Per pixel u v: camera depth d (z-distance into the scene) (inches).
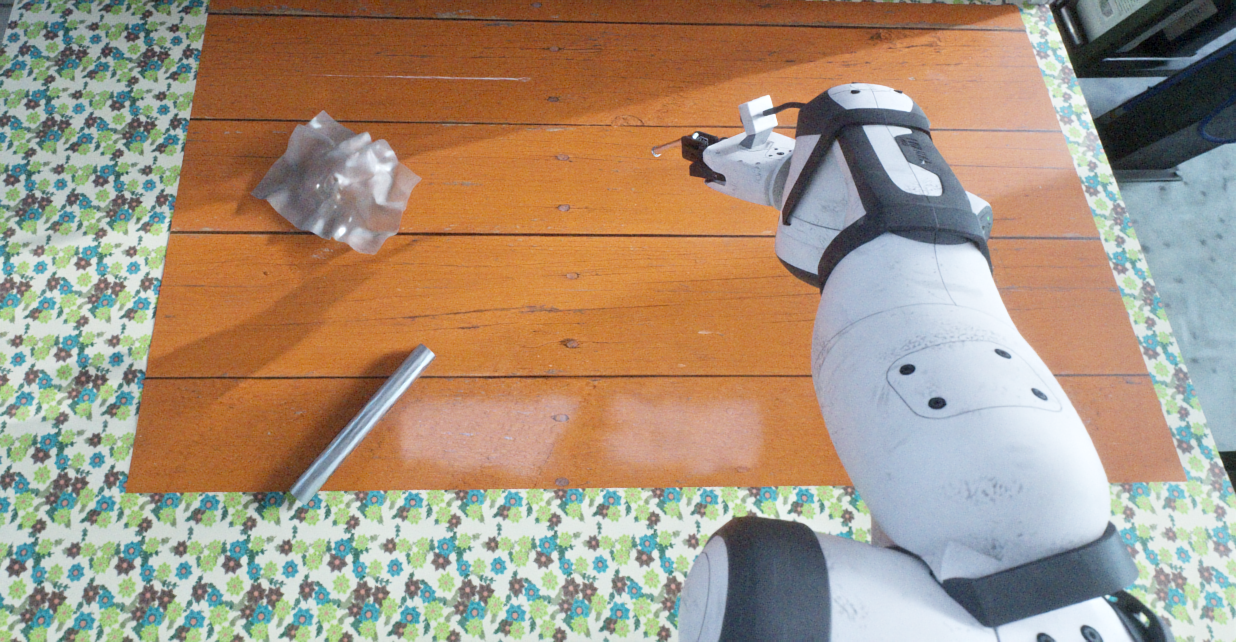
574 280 38.22
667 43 44.41
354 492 33.75
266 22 43.62
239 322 36.53
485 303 37.51
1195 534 34.77
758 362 36.98
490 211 39.53
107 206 38.64
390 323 36.87
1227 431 68.24
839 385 13.82
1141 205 77.24
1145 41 76.37
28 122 40.34
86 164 39.52
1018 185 41.71
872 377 12.95
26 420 34.29
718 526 33.91
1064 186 41.83
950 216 15.22
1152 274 74.17
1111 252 40.38
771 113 28.73
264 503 33.38
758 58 44.30
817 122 21.38
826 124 20.94
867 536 34.05
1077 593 10.29
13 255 37.36
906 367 12.47
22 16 43.01
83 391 34.92
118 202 38.76
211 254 37.84
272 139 40.60
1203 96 66.89
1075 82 44.78
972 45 45.46
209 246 38.00
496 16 44.59
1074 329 38.48
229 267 37.61
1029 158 42.45
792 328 37.77
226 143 40.37
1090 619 10.59
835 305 15.63
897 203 15.72
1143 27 68.03
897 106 20.44
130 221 38.37
